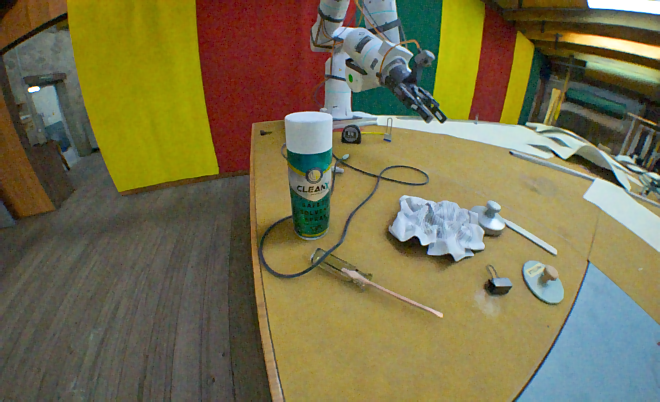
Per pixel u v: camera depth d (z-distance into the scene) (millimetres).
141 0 939
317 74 1886
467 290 215
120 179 1654
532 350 122
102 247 1111
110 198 1743
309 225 293
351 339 179
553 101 2828
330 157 257
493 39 2199
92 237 1177
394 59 406
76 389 293
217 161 2006
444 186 459
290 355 163
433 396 117
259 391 577
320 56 1786
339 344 174
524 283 203
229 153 2007
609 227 254
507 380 107
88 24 808
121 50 1088
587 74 1803
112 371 455
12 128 740
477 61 2340
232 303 943
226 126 1860
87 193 1815
